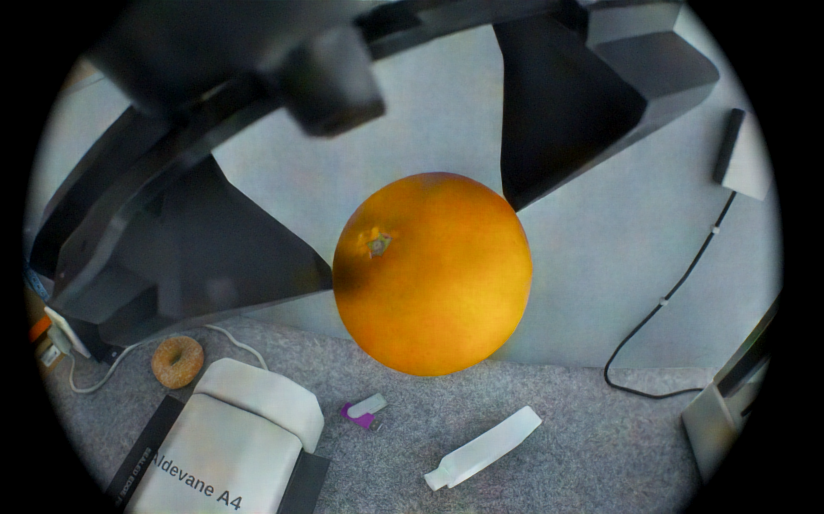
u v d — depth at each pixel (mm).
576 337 387
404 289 86
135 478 198
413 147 293
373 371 399
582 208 290
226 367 287
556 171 75
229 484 188
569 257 324
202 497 172
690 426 265
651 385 352
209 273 63
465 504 252
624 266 314
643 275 314
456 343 88
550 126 69
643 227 283
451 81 251
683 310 327
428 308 84
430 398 366
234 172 341
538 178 85
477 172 294
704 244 265
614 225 291
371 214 99
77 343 299
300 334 445
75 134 345
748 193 204
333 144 304
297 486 236
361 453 302
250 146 319
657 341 366
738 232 248
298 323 469
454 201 91
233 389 266
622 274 320
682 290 312
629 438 291
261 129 305
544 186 83
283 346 424
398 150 297
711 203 244
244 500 186
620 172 260
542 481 265
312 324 463
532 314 377
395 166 307
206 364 379
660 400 328
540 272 342
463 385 382
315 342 435
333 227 360
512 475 276
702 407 255
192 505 164
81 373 312
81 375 309
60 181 421
